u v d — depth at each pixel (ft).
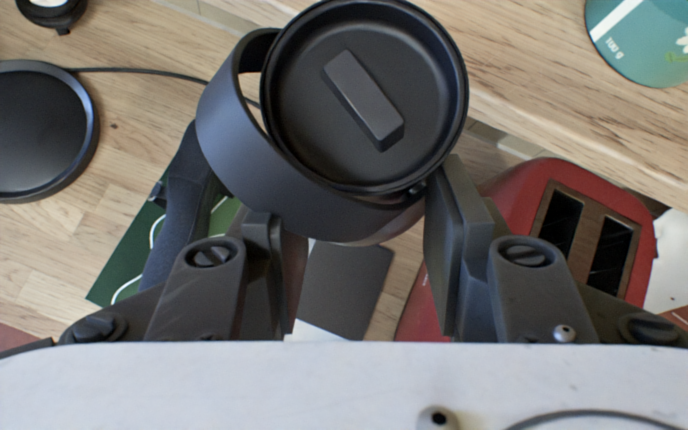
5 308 1.609
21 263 1.653
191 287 0.236
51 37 1.881
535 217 1.333
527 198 1.345
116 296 1.677
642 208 1.403
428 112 0.368
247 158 0.273
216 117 0.283
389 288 1.849
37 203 1.713
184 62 1.947
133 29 1.947
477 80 0.754
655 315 0.220
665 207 2.042
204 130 0.291
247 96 1.955
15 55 1.838
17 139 1.707
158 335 0.205
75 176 1.732
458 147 2.058
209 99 0.295
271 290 0.291
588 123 0.769
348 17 0.366
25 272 1.648
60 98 1.772
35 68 1.780
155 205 1.780
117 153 1.808
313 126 0.368
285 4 0.732
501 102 0.754
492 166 2.062
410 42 0.371
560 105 0.769
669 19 0.677
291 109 0.369
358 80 0.344
